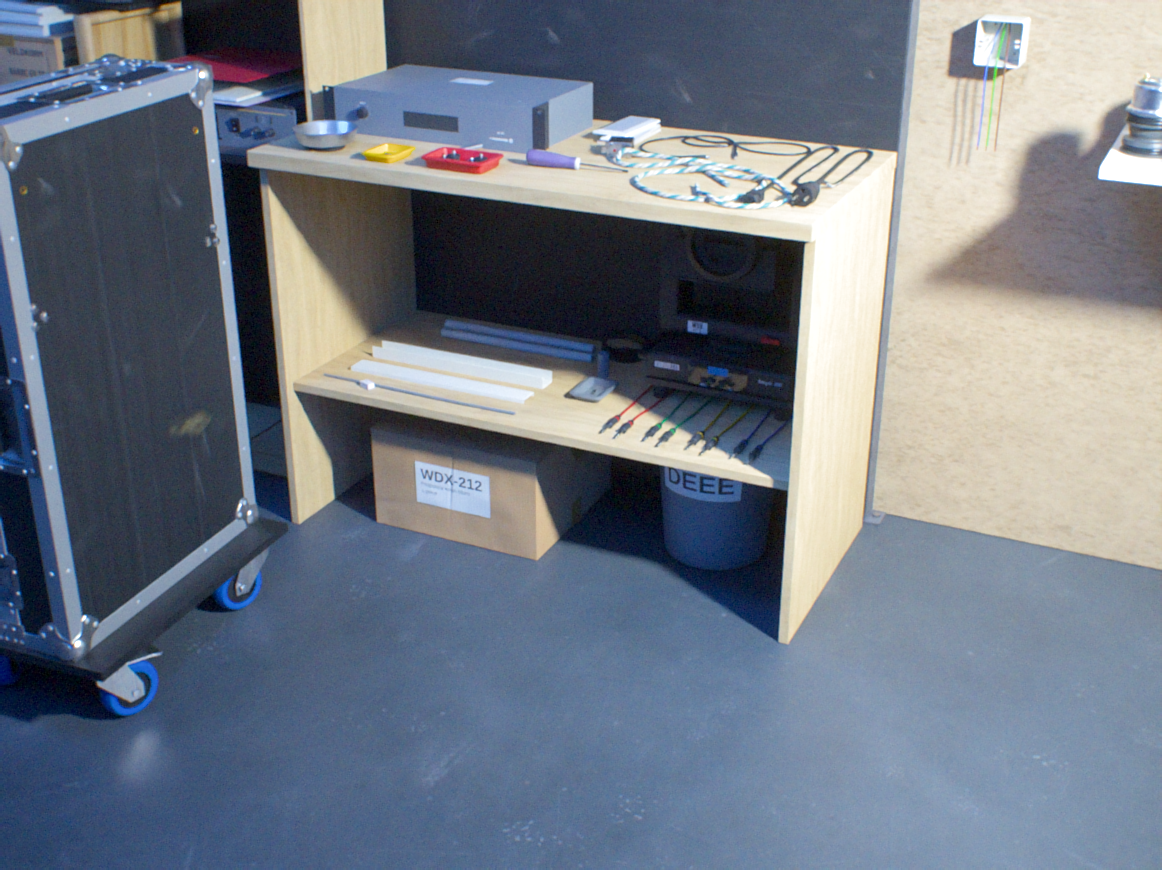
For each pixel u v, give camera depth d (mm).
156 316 2357
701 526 2812
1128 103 2573
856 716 2421
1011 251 2760
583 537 2981
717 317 2799
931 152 2753
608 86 2897
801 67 2717
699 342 2848
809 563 2661
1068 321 2764
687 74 2817
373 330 3151
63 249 2127
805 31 2688
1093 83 2585
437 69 2954
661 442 2638
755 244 2601
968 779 2272
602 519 3054
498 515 2887
